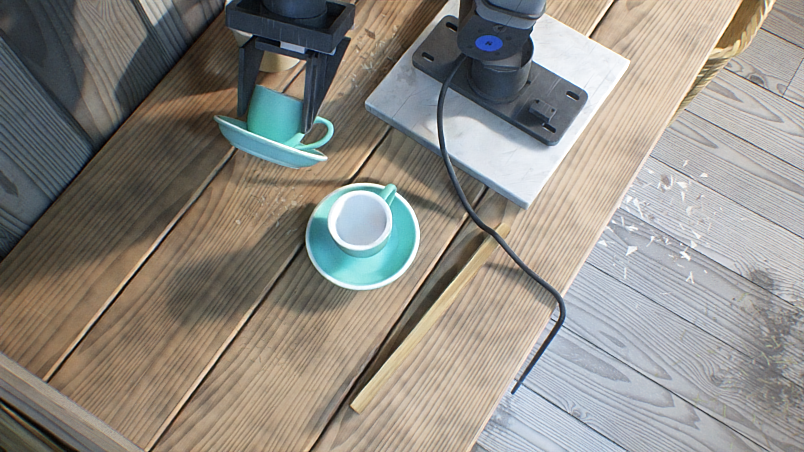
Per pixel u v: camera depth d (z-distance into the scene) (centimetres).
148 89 92.3
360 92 90.2
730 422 147.6
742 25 147.2
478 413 76.8
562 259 82.4
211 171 86.9
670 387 150.2
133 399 77.9
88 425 67.3
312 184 86.1
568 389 150.4
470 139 85.6
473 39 76.6
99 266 83.1
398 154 87.3
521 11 71.5
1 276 82.9
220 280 82.2
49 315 81.3
